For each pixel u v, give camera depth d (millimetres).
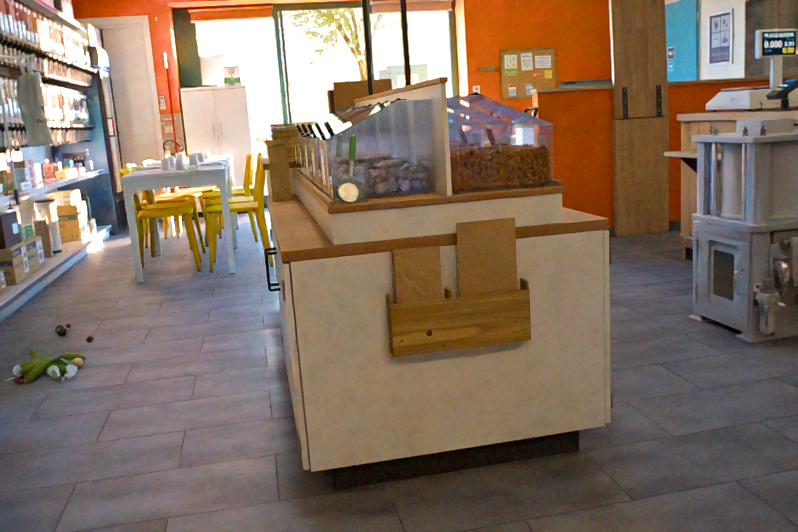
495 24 9137
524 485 2017
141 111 8524
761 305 2948
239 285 4858
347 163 2026
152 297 4679
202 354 3409
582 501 1912
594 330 2079
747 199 2990
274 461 2267
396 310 1898
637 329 3330
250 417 2627
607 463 2106
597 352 2094
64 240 6665
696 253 3349
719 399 2492
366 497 2012
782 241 2953
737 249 3054
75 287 5168
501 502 1937
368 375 1970
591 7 9340
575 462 2126
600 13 9378
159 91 8502
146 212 5517
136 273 5132
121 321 4121
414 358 1987
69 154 7550
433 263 1913
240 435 2477
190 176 5085
